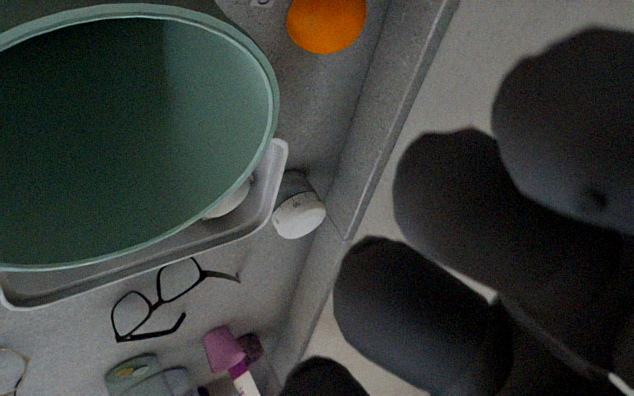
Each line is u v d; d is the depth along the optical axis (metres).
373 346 0.075
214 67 0.310
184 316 0.839
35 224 0.294
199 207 0.317
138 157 0.334
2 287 0.465
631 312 0.062
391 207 0.677
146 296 0.747
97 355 0.813
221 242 0.574
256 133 0.294
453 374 0.075
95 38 0.368
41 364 0.751
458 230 0.061
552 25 0.413
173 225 0.316
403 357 0.075
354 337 0.076
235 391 1.334
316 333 1.042
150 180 0.327
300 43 0.489
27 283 0.496
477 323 0.075
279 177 0.523
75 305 0.677
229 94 0.305
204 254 0.735
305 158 0.673
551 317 0.066
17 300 0.489
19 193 0.299
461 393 0.076
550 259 0.061
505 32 0.451
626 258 0.061
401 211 0.065
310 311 0.973
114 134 0.341
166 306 0.800
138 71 0.351
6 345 0.671
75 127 0.340
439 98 0.542
